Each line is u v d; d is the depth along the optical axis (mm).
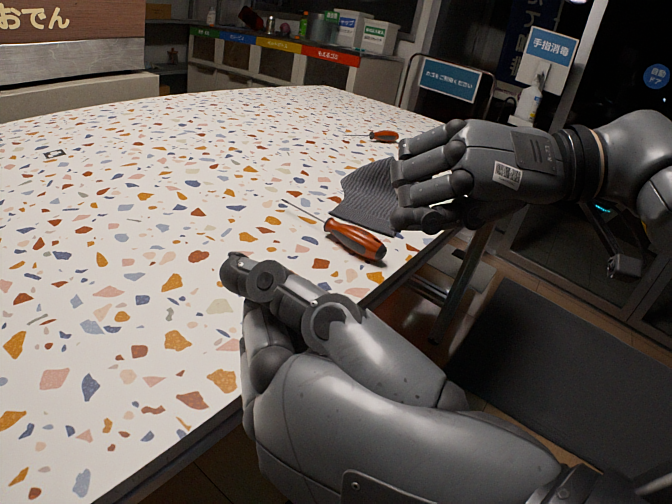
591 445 1038
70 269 290
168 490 775
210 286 310
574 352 1444
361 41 1940
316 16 1952
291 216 436
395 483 91
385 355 111
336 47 1684
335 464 101
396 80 1996
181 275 314
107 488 158
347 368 113
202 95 901
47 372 205
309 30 2013
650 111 240
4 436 162
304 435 106
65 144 518
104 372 218
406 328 1432
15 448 159
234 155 572
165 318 269
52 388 197
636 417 1155
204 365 242
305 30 2173
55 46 740
